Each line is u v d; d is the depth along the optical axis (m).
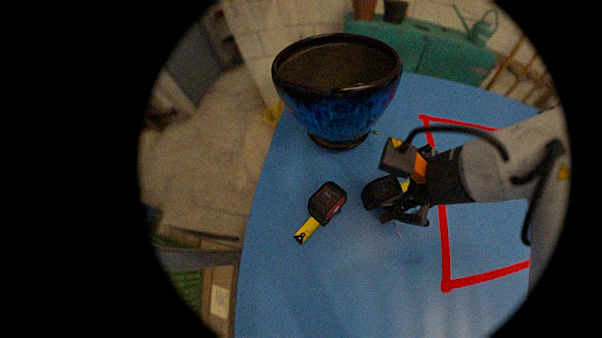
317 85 0.402
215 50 1.580
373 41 0.297
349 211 0.350
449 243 0.319
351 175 0.390
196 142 1.300
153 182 1.061
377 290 0.276
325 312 0.252
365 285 0.280
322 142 0.421
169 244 0.310
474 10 0.563
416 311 0.253
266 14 0.668
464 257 0.302
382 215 0.309
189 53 1.227
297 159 0.405
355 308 0.258
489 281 0.271
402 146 0.182
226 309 0.330
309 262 0.297
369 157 0.415
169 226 0.425
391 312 0.254
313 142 0.431
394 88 0.243
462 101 0.553
